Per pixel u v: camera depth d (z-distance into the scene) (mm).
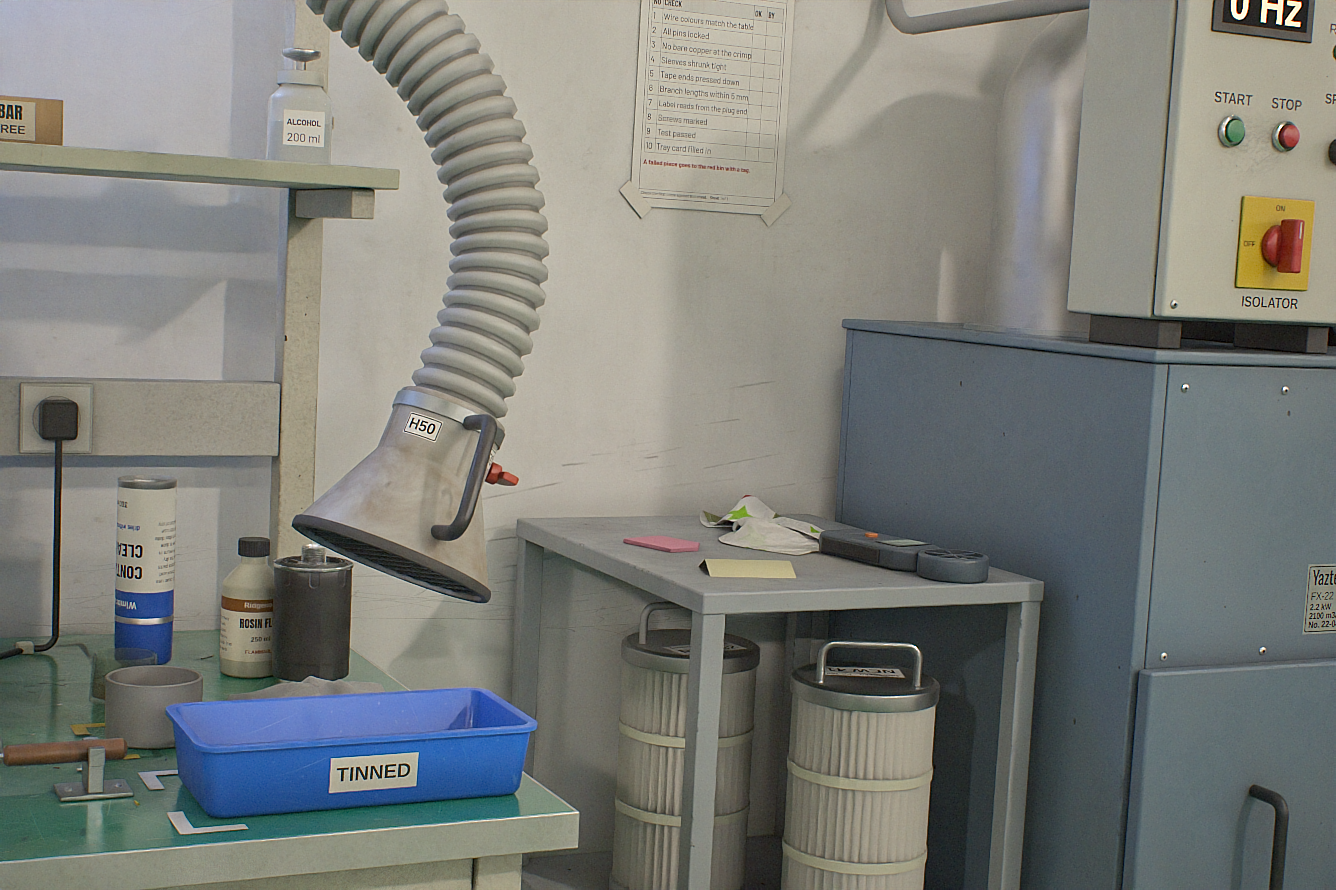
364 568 2220
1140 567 1903
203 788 1431
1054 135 2167
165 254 2080
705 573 1939
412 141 2186
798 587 1885
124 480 1888
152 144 2061
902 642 2023
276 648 1857
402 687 1889
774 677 2480
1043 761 2041
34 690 1799
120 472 2086
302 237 2053
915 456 2264
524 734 1526
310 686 1712
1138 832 1913
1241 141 1894
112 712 1620
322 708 1581
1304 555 1997
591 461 2331
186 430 2024
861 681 2033
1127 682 1917
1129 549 1915
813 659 2503
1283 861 1936
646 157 2313
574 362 2306
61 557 2069
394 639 2246
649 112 2308
